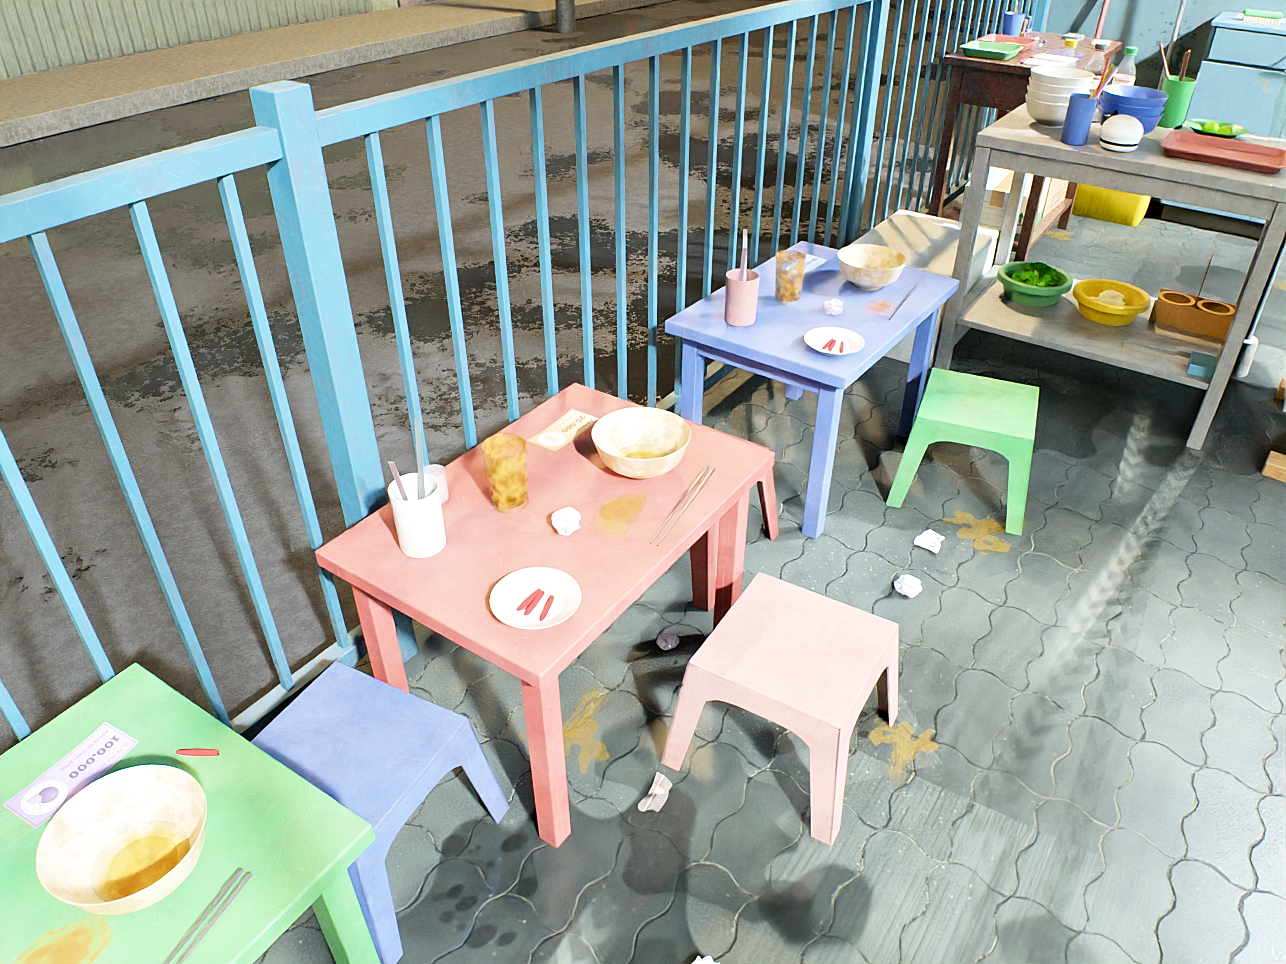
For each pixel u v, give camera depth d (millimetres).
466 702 1761
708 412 2663
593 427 1574
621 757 1656
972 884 1446
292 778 1065
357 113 1330
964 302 2833
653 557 1404
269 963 1334
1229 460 2468
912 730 1707
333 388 1462
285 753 1351
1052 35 3647
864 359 1947
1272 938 1357
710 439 1682
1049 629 1927
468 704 1757
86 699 1159
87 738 1107
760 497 2154
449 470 1597
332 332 1417
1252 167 2195
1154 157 2283
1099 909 1406
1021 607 1984
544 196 1762
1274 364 2946
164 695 1168
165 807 999
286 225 1324
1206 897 1418
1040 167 2402
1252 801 1565
